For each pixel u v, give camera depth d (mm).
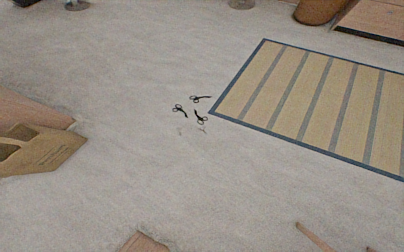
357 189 869
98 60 1302
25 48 1361
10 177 875
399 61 1326
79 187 862
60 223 786
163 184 873
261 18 1588
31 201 830
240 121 1050
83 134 1004
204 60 1312
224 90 1166
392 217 810
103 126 1030
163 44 1399
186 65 1285
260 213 813
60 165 915
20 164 708
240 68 1275
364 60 1328
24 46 1372
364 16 1265
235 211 816
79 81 1200
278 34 1475
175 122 1048
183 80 1213
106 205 824
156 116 1067
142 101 1122
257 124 1041
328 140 994
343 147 974
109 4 1681
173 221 794
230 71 1259
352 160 937
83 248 742
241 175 898
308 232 698
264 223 793
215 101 1127
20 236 761
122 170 905
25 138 795
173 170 907
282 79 1219
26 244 747
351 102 1127
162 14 1606
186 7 1667
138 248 665
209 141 989
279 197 848
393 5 1135
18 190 853
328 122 1052
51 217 798
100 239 758
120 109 1090
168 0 1726
